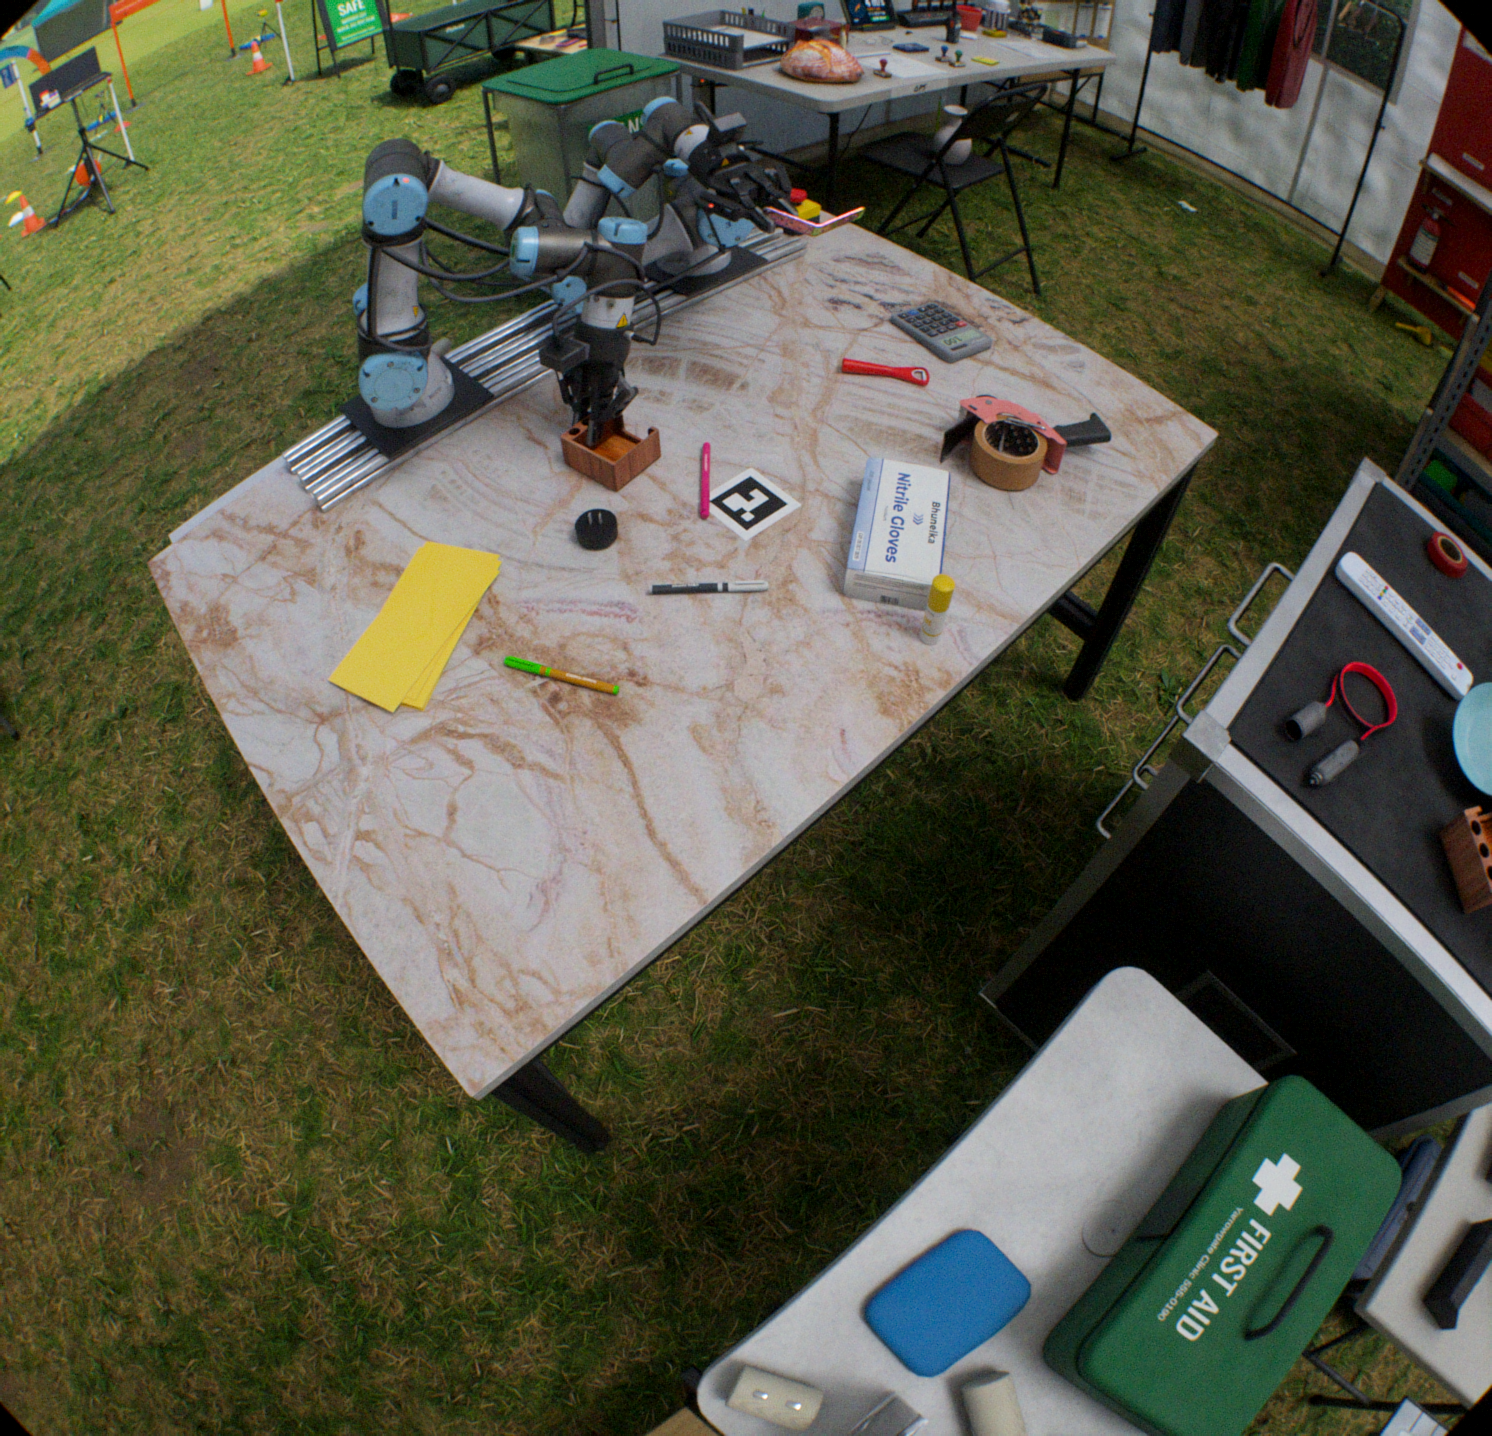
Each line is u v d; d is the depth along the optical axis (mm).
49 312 3180
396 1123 1413
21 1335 1033
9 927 1567
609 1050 1512
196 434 2446
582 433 1160
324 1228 1306
